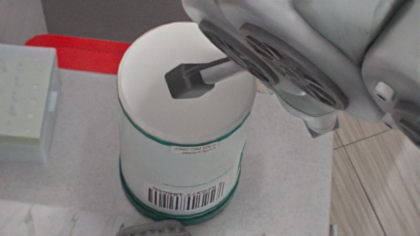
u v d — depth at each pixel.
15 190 0.690
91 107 0.732
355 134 1.737
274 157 0.721
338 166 1.700
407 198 1.676
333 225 0.803
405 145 1.733
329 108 0.438
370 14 0.196
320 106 0.434
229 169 0.613
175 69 0.449
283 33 0.228
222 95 0.550
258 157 0.720
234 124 0.542
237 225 0.690
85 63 1.301
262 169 0.715
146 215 0.678
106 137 0.719
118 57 1.310
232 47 0.324
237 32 0.299
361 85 0.228
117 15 1.613
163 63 0.559
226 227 0.688
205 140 0.535
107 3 1.575
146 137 0.544
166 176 0.589
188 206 0.642
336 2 0.206
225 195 0.666
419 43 0.180
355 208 1.659
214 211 0.674
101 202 0.691
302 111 0.446
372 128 1.746
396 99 0.201
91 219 0.680
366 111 0.245
